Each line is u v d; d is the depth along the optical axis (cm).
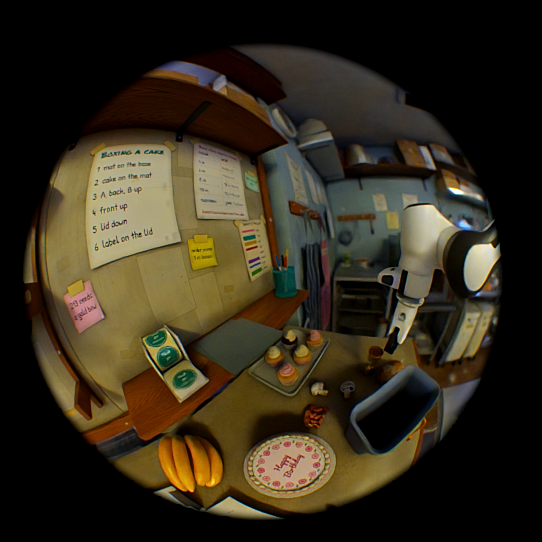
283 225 60.5
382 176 99.6
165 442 12.6
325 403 28.4
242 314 44.2
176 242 29.0
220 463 12.6
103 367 13.2
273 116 48.2
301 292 53.5
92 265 13.6
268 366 47.0
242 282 47.4
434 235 12.0
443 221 10.0
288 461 11.5
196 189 31.0
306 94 37.8
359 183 120.1
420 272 15.8
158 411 12.6
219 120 21.9
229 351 27.5
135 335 21.1
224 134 29.1
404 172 73.2
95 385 9.8
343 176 122.9
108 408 9.8
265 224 56.8
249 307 48.4
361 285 140.9
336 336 55.3
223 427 24.8
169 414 12.6
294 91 36.1
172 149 22.2
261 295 56.0
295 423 24.6
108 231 15.8
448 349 46.8
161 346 19.5
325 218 125.2
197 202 31.8
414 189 79.6
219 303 40.0
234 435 22.5
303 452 12.9
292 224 62.3
